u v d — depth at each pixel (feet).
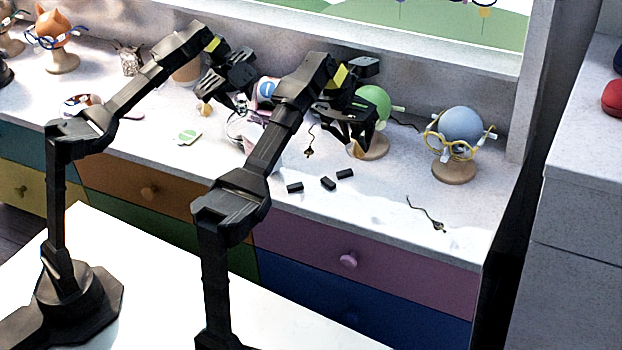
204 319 4.673
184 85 5.713
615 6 4.099
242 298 4.784
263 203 3.452
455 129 4.408
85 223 5.434
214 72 4.632
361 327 5.293
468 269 4.208
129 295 4.869
